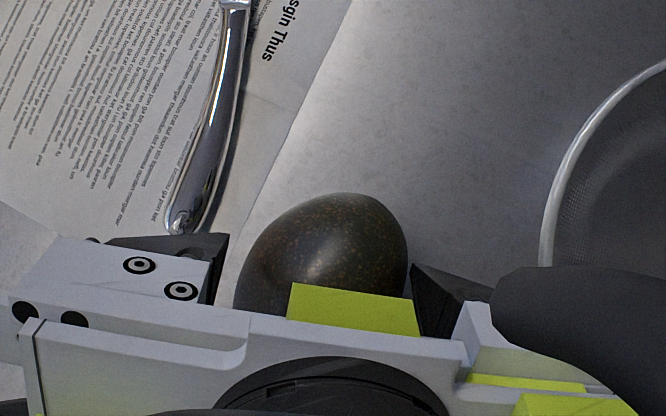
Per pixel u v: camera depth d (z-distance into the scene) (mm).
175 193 267
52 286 129
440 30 267
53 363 117
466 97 264
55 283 130
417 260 264
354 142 270
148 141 281
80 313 124
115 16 287
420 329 199
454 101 265
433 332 184
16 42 294
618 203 247
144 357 117
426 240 264
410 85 268
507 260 259
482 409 125
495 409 125
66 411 124
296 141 273
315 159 271
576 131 258
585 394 131
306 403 105
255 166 274
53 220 286
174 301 134
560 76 260
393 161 267
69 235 284
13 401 277
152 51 283
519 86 262
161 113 281
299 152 272
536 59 261
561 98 259
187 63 281
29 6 294
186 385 120
